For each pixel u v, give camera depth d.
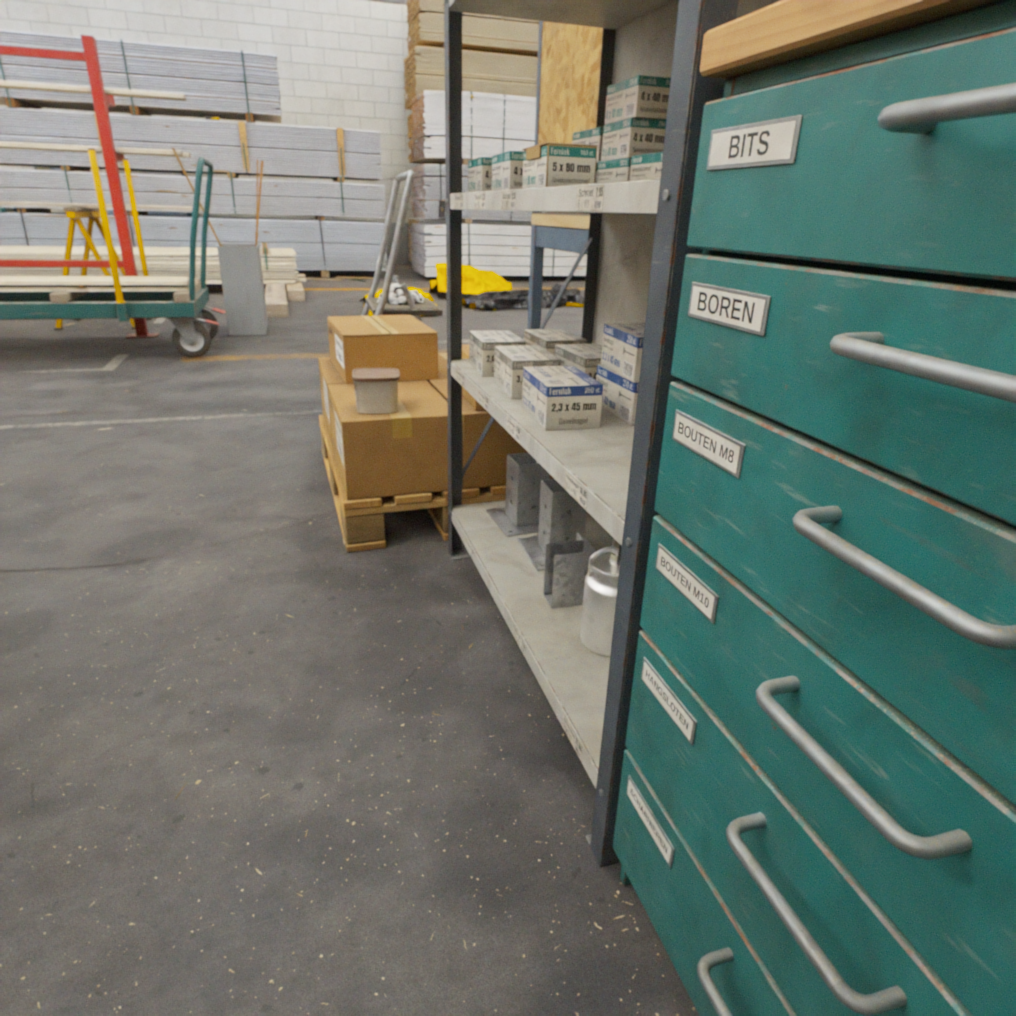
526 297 6.244
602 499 0.807
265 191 7.867
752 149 0.485
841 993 0.424
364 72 9.645
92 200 7.419
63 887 0.862
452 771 1.059
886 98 0.377
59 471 2.176
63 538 1.748
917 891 0.407
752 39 0.471
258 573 1.610
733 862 0.597
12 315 3.411
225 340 4.340
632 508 0.722
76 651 1.313
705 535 0.592
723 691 0.587
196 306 3.700
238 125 7.543
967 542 0.355
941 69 0.345
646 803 0.753
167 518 1.876
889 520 0.402
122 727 1.127
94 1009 0.733
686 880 0.682
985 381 0.298
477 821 0.973
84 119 7.154
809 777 0.491
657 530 0.674
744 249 0.506
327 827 0.957
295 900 0.855
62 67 6.957
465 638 1.389
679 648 0.653
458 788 1.028
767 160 0.471
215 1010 0.736
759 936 0.569
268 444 2.479
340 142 7.889
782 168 0.460
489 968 0.785
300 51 9.336
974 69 0.329
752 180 0.491
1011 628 0.312
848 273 0.417
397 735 1.128
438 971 0.780
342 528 1.805
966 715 0.365
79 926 0.816
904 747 0.407
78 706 1.170
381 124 9.955
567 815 0.987
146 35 8.799
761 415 0.526
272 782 1.028
